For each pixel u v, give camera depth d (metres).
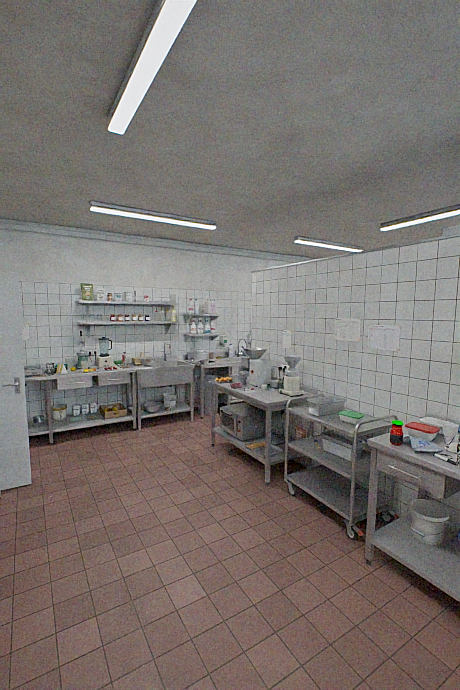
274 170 2.837
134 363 5.141
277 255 6.706
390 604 1.958
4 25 1.413
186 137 2.314
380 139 2.319
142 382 4.796
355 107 1.963
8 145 2.436
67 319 4.830
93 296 4.984
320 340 3.437
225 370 5.807
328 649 1.692
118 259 5.123
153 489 3.226
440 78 1.713
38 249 4.563
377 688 1.514
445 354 2.413
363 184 3.125
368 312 2.939
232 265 6.185
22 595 2.001
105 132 2.255
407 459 1.962
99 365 4.790
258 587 2.076
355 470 2.571
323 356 3.414
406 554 2.089
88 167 2.801
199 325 5.751
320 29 1.425
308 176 2.955
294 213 4.044
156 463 3.787
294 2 1.301
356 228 4.723
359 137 2.296
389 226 4.362
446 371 2.413
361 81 1.742
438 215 3.842
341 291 3.176
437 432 2.174
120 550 2.391
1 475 3.156
